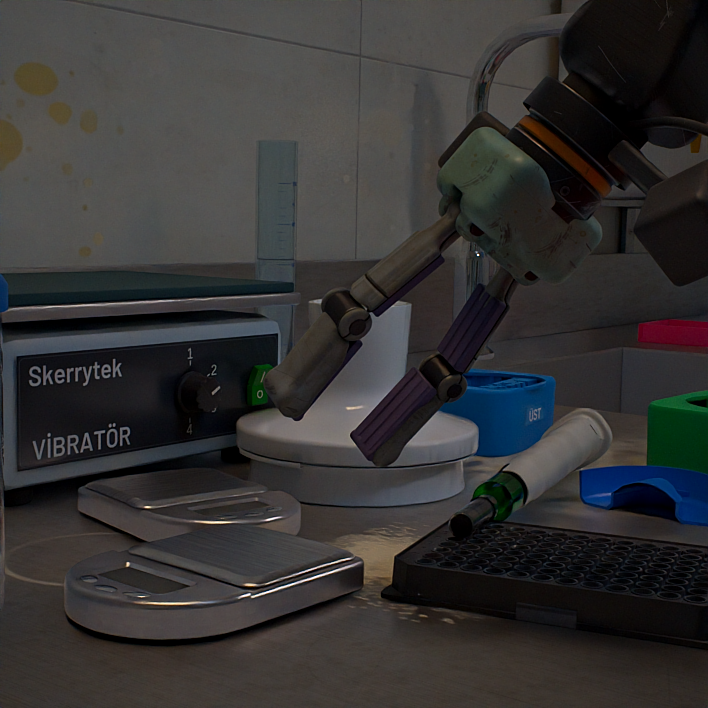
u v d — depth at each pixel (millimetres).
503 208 393
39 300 574
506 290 434
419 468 610
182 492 556
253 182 1098
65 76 921
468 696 367
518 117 1461
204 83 1038
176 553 455
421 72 1292
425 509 601
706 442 665
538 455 582
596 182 401
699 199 326
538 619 434
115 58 958
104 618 407
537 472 565
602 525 577
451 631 424
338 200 1199
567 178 398
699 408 678
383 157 1252
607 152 393
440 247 408
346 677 380
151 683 371
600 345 1417
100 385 609
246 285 682
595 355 1353
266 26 1094
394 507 603
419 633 421
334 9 1168
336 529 559
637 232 339
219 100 1055
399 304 661
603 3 401
